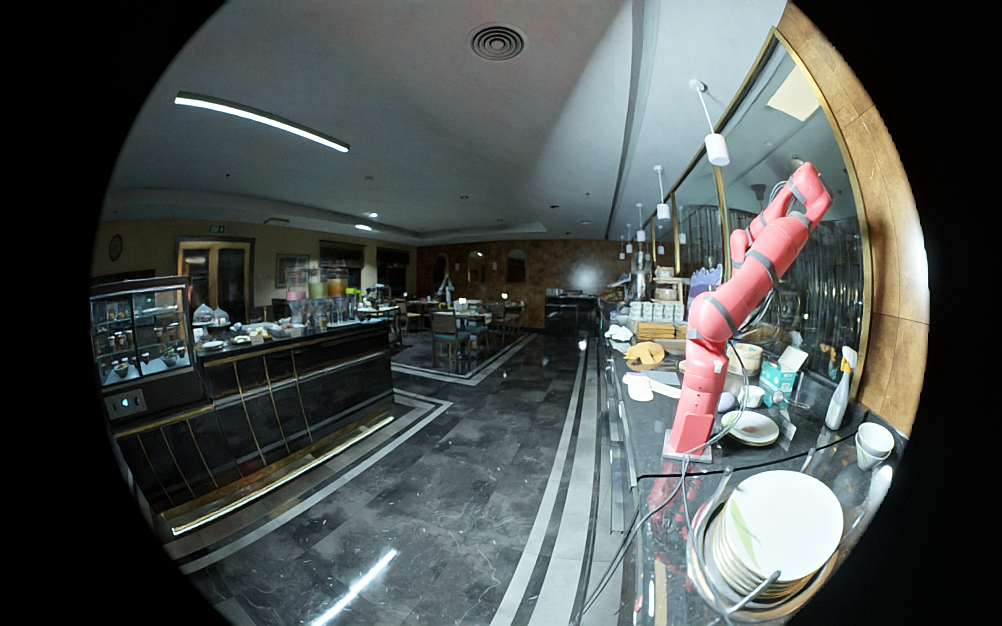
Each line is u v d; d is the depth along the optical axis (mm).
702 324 381
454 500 1236
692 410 404
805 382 497
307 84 933
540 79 1088
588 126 1556
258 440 965
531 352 4748
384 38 649
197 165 994
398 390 2812
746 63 436
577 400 2678
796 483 165
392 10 479
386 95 1349
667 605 111
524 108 1399
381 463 1488
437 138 2125
